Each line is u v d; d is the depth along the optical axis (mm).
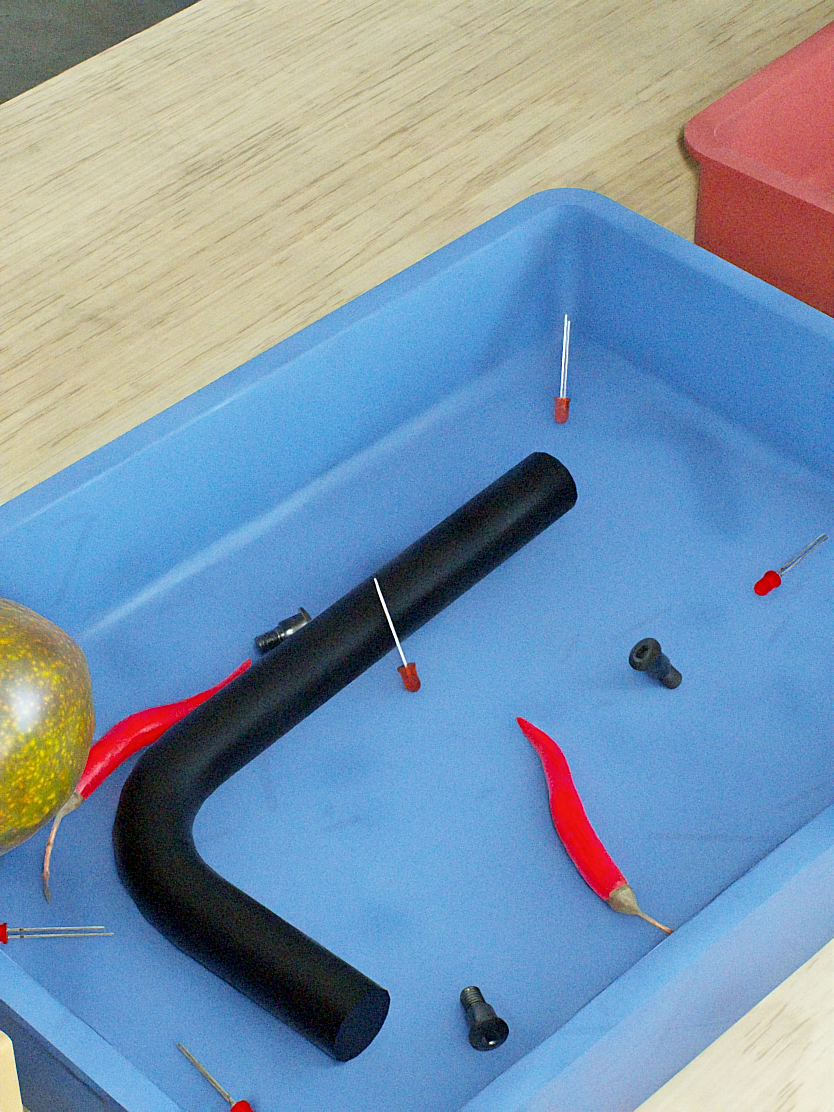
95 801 781
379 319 864
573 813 763
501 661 824
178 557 848
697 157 930
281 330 954
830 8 1114
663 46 1092
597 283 917
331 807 779
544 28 1103
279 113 1057
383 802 781
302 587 849
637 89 1069
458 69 1080
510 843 769
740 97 953
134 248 990
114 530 819
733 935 675
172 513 835
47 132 1047
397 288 870
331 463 882
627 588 848
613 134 1045
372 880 759
